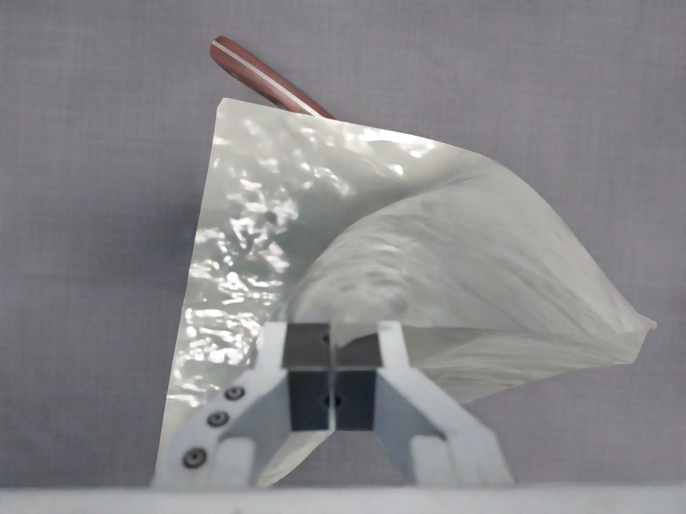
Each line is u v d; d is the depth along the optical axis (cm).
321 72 33.5
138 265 33.6
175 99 33.2
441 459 7.0
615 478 36.1
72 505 5.6
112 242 33.5
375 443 35.1
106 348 33.8
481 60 34.0
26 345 33.6
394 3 33.5
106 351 33.9
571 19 34.1
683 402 36.1
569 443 35.8
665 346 35.8
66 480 34.2
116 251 33.5
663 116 34.8
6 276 33.3
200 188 33.6
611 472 36.1
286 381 8.9
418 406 7.9
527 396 35.5
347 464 35.1
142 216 33.5
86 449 34.2
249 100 33.4
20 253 33.2
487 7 33.8
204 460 6.9
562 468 35.9
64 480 34.2
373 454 35.2
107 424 34.1
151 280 33.7
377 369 8.9
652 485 5.9
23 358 33.6
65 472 34.2
